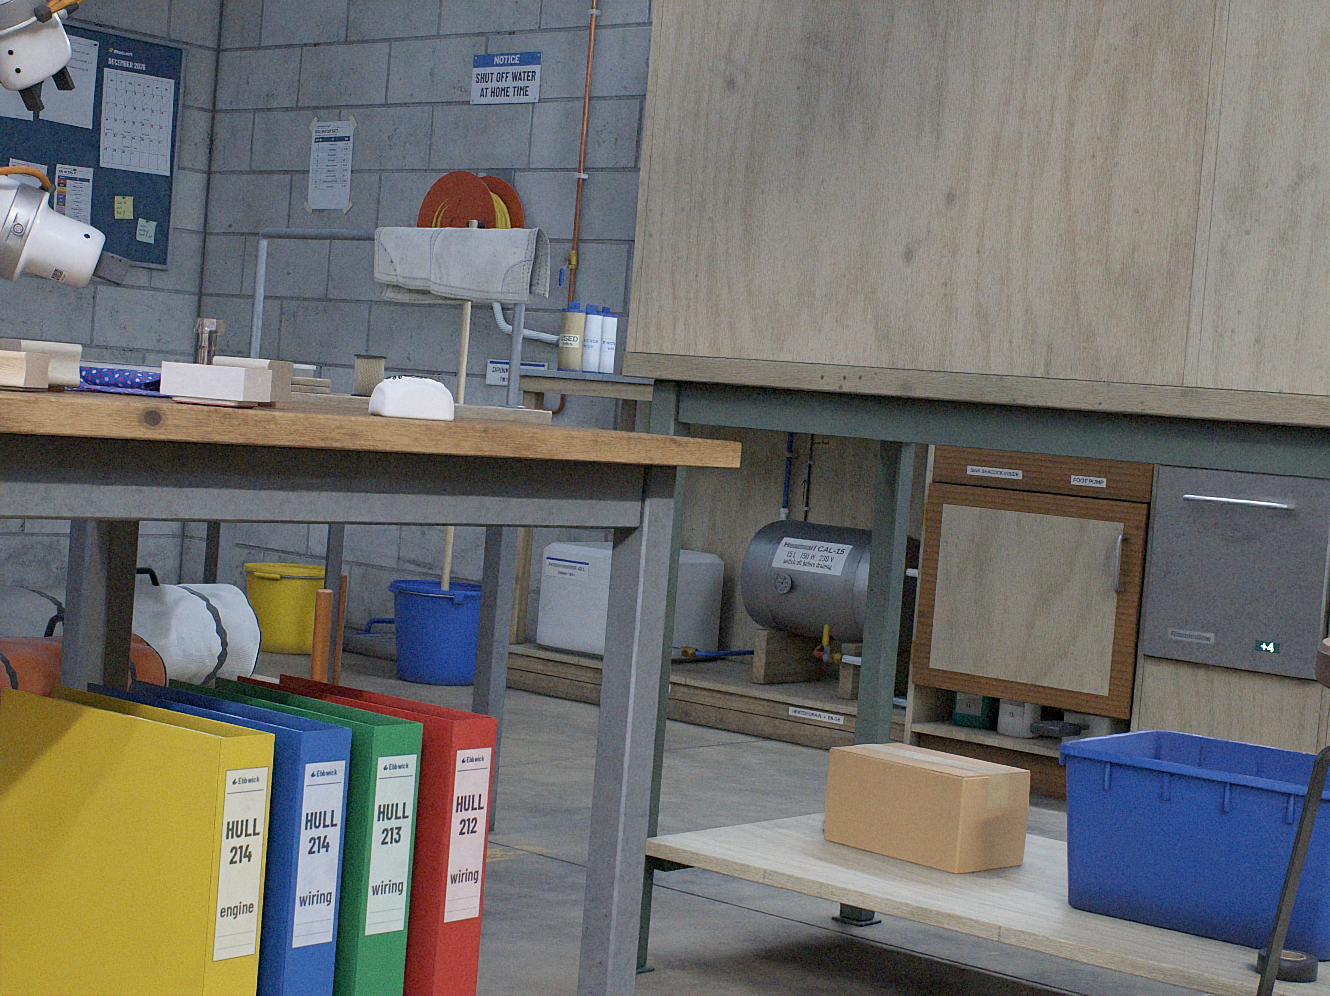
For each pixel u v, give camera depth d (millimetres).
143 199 7949
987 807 3268
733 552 6513
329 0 7778
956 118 2946
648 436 1978
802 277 3100
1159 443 2797
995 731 5447
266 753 1806
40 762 1909
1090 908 3040
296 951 1847
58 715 1895
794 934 3661
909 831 3296
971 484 5380
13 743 1932
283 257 7900
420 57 7482
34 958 1910
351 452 1776
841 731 5708
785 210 3121
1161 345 2751
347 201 7693
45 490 1564
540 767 5107
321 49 7799
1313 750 4818
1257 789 2883
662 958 3431
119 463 1610
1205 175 2718
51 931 1896
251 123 8028
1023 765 5318
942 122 2960
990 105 2913
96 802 1863
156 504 1637
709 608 6403
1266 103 2669
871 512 6209
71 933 1880
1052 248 2850
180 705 1930
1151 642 5042
